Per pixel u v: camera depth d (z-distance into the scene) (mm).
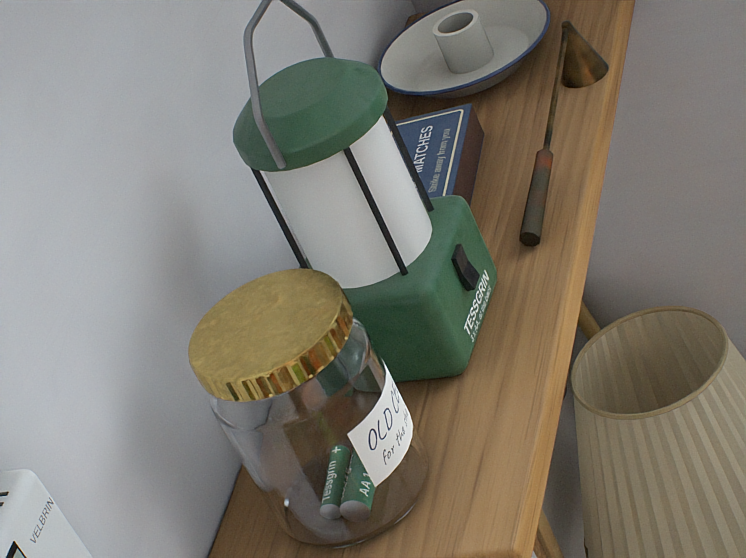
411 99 1167
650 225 1370
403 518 849
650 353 1373
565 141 1056
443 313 895
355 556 840
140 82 900
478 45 1152
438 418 898
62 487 777
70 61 840
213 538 894
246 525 889
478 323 932
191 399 897
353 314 903
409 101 1165
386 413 825
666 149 1321
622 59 1132
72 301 810
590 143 1044
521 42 1166
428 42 1205
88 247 830
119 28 888
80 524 785
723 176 1326
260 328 811
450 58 1158
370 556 836
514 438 864
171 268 900
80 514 787
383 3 1231
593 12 1168
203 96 962
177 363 890
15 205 779
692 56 1264
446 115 1084
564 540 1409
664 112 1300
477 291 936
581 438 1314
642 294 1417
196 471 890
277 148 843
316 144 845
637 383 1396
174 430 877
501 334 933
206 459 901
